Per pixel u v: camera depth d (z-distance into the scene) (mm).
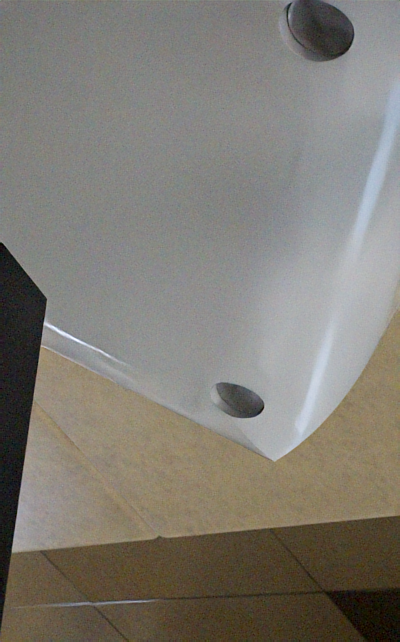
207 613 2398
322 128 108
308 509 288
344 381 139
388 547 1979
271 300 126
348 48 103
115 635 2648
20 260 140
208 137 114
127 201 125
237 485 295
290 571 2160
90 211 129
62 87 119
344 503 280
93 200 127
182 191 121
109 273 134
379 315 133
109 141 121
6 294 110
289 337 130
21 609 2781
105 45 113
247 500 298
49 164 127
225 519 308
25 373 110
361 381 250
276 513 296
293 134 110
